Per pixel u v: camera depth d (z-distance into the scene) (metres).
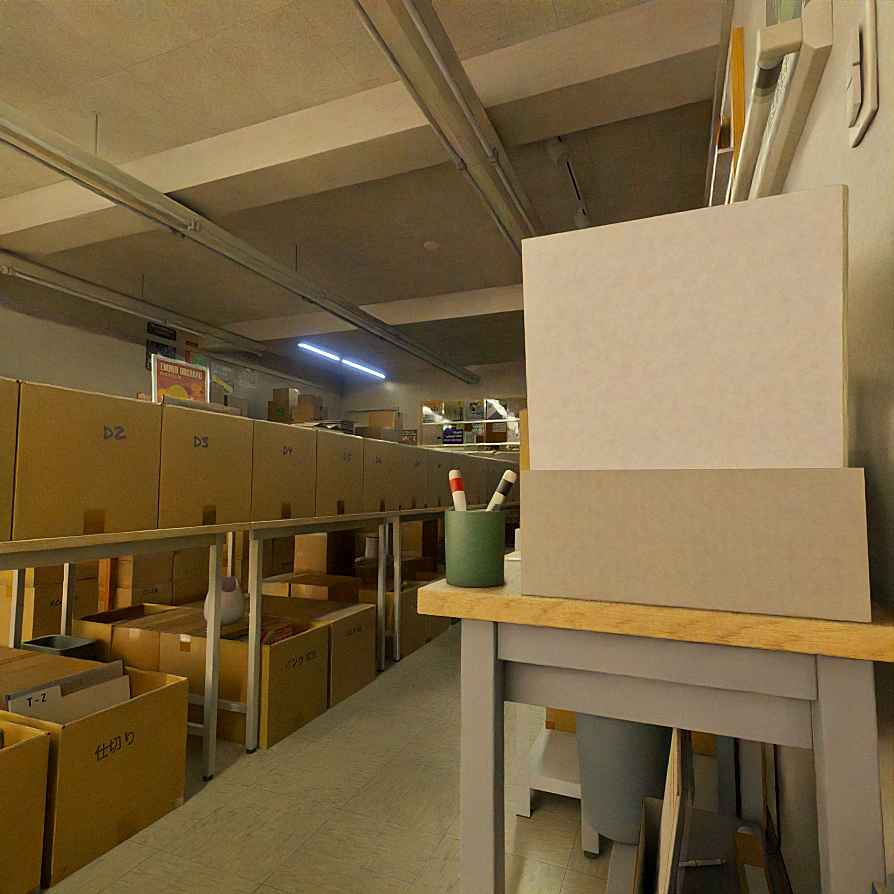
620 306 0.543
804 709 0.533
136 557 3.760
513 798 1.561
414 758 1.786
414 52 1.915
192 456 1.577
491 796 0.600
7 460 1.146
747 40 1.493
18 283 4.702
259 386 7.362
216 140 2.930
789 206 0.486
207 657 1.677
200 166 2.962
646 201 3.579
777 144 0.934
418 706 2.208
